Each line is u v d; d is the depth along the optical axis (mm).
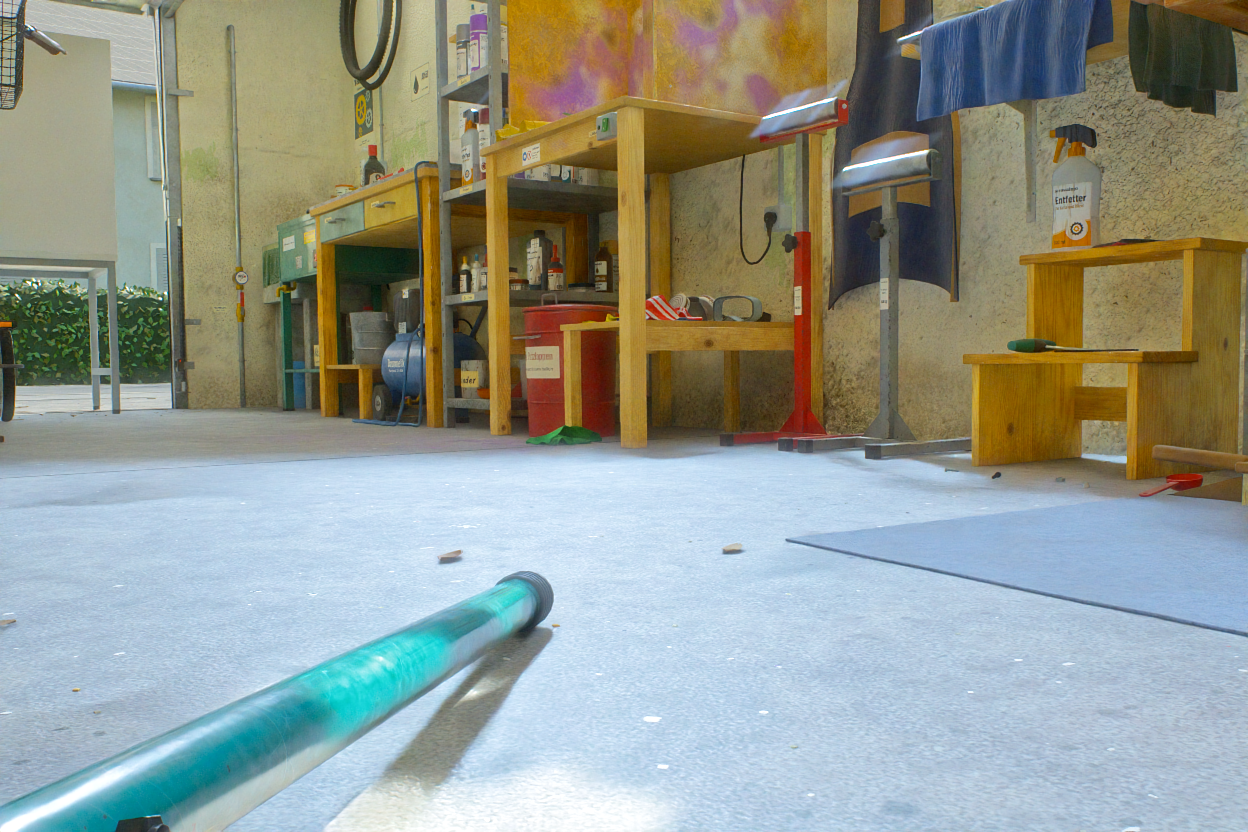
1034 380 2217
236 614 926
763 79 2852
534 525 1419
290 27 5877
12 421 4498
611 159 3311
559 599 971
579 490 1806
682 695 686
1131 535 1259
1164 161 2219
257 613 929
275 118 5852
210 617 916
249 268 5807
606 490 1802
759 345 2904
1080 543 1209
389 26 5277
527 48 3302
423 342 3929
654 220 3565
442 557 1154
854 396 2954
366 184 4389
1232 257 2011
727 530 1358
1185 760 566
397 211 3845
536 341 3103
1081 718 634
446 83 3592
